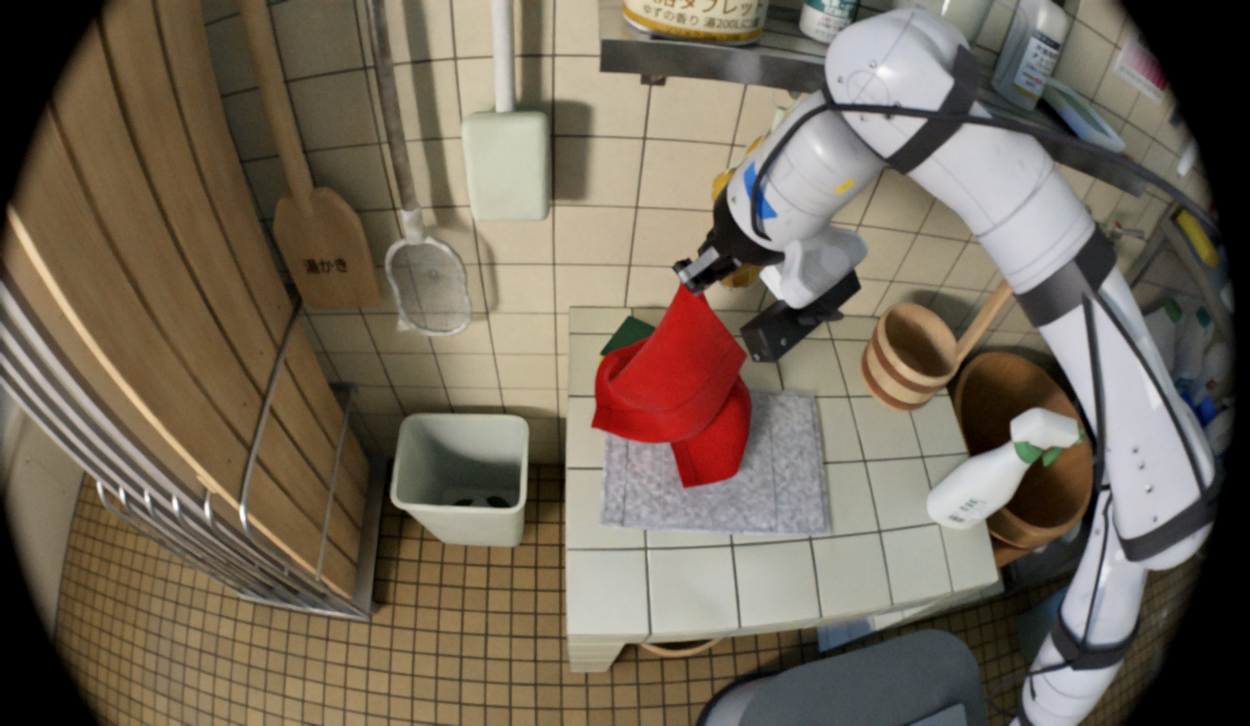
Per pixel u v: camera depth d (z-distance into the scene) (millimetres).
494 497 1180
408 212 596
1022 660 970
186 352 454
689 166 625
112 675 774
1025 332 890
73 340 318
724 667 1004
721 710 847
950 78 207
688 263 465
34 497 814
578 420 713
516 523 980
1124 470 212
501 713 926
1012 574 1050
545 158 542
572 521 637
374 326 838
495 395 1007
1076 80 453
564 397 1018
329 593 795
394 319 827
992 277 770
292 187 547
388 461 1212
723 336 604
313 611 944
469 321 764
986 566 611
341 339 860
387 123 500
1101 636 266
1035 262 224
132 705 749
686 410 638
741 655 1019
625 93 545
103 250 302
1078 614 291
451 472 1134
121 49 255
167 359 418
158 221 379
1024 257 229
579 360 764
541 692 958
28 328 257
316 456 834
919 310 740
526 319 840
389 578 1061
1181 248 560
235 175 513
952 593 600
